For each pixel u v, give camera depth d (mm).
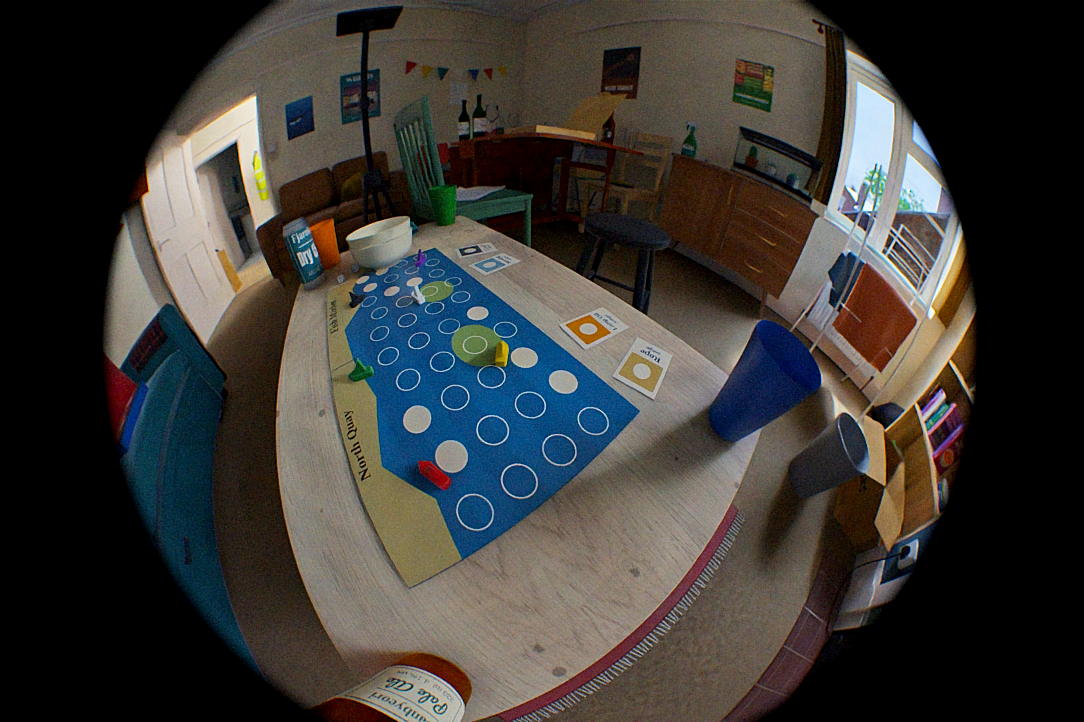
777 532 370
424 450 198
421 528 147
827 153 419
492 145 1160
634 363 291
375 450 189
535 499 175
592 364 289
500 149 1207
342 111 1108
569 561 140
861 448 277
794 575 231
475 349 293
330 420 205
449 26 944
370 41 661
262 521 287
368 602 88
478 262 466
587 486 187
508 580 127
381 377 252
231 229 1589
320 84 724
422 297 356
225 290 1066
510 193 960
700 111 1015
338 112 1087
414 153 671
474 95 1805
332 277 440
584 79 1474
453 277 419
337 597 79
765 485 499
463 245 537
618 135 1661
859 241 547
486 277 425
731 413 193
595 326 338
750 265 1071
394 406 227
